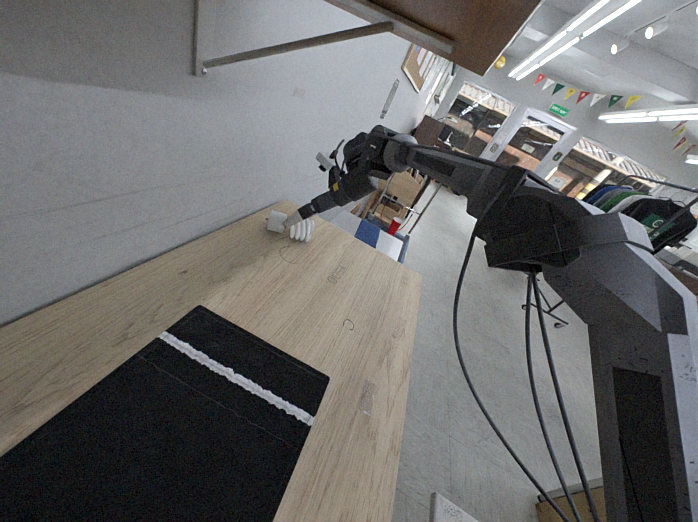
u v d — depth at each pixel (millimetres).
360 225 1196
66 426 213
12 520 171
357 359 383
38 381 229
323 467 263
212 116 358
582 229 155
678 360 131
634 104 4233
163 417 242
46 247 258
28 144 209
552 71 4545
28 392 222
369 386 356
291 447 263
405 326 486
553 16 2914
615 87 3992
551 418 1475
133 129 274
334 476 260
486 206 206
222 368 297
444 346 1597
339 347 388
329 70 581
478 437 1190
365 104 939
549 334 2288
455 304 252
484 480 1045
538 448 1275
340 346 390
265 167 548
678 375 130
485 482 1041
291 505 231
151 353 280
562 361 2014
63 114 219
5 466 186
